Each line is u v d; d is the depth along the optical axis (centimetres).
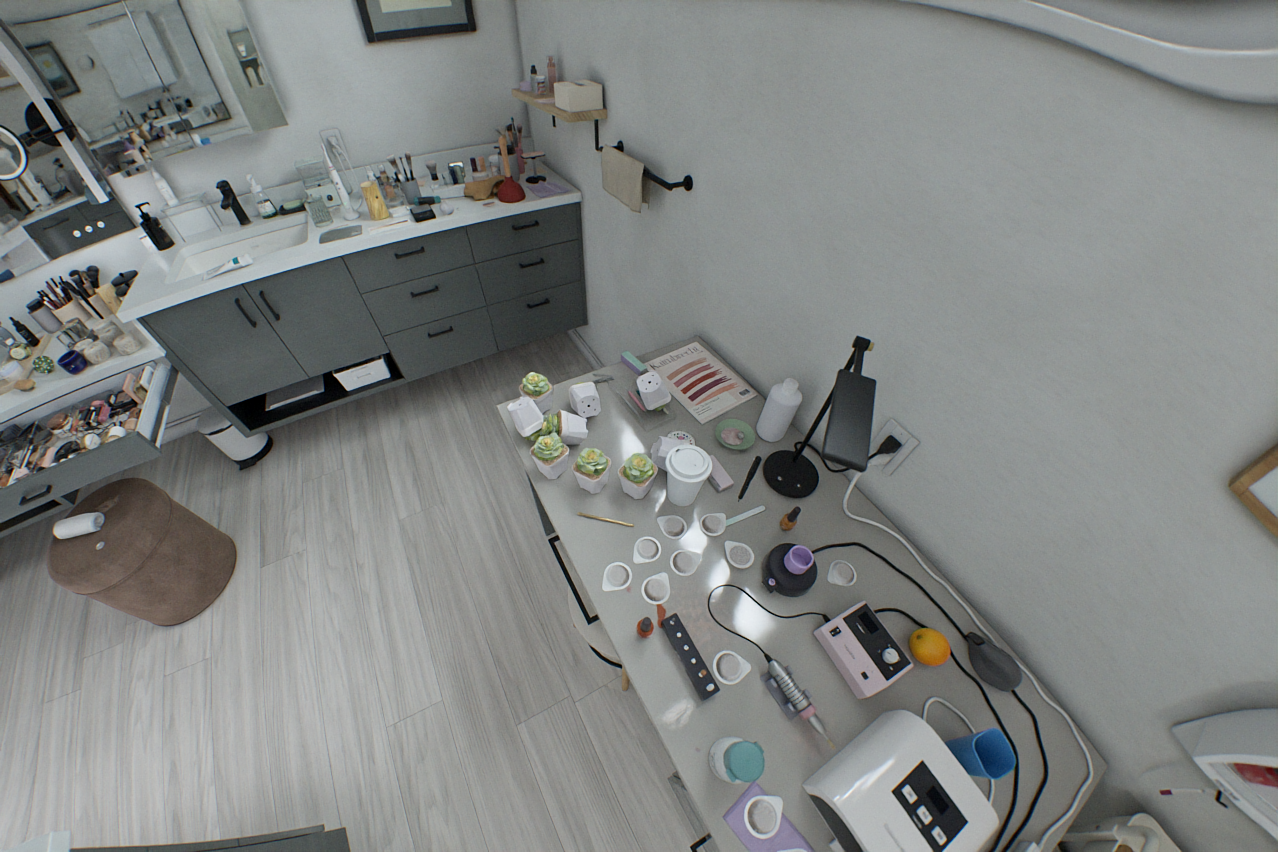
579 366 228.9
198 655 129.4
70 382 111.4
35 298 123.7
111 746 107.0
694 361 116.8
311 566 152.9
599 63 114.0
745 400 107.1
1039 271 46.9
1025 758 56.1
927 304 62.4
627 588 76.1
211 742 112.8
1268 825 29.0
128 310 109.6
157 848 51.7
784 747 59.7
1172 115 27.5
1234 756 30.1
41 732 104.6
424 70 146.9
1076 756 54.9
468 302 171.3
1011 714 60.6
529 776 113.4
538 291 184.6
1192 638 39.3
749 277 96.8
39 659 120.2
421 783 111.1
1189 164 28.1
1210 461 34.9
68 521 106.0
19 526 128.4
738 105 78.9
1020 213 46.3
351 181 160.7
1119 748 51.0
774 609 73.6
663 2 83.1
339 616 141.3
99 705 114.4
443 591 148.5
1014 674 59.5
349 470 182.3
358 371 169.7
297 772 110.3
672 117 97.4
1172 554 41.0
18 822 86.7
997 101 42.9
